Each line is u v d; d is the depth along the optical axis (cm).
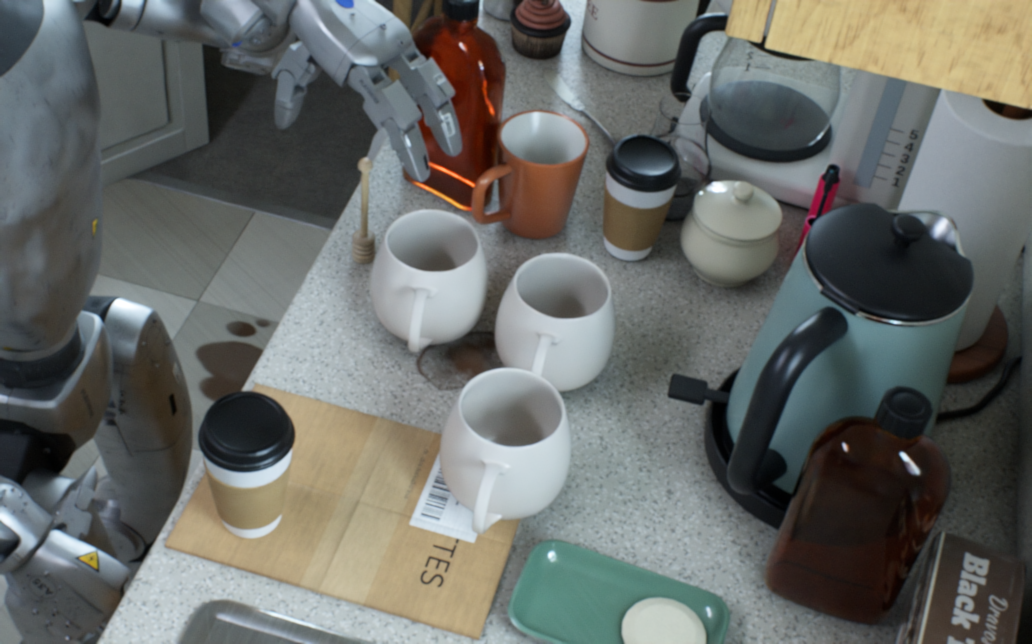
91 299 148.4
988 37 65.0
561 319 110.6
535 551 104.0
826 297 97.2
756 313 126.4
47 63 111.6
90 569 116.9
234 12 114.5
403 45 113.0
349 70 110.7
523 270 115.0
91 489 125.6
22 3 111.9
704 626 102.0
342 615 100.8
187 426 158.4
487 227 131.5
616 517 109.0
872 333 97.2
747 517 110.1
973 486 114.2
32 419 131.6
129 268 252.6
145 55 255.2
